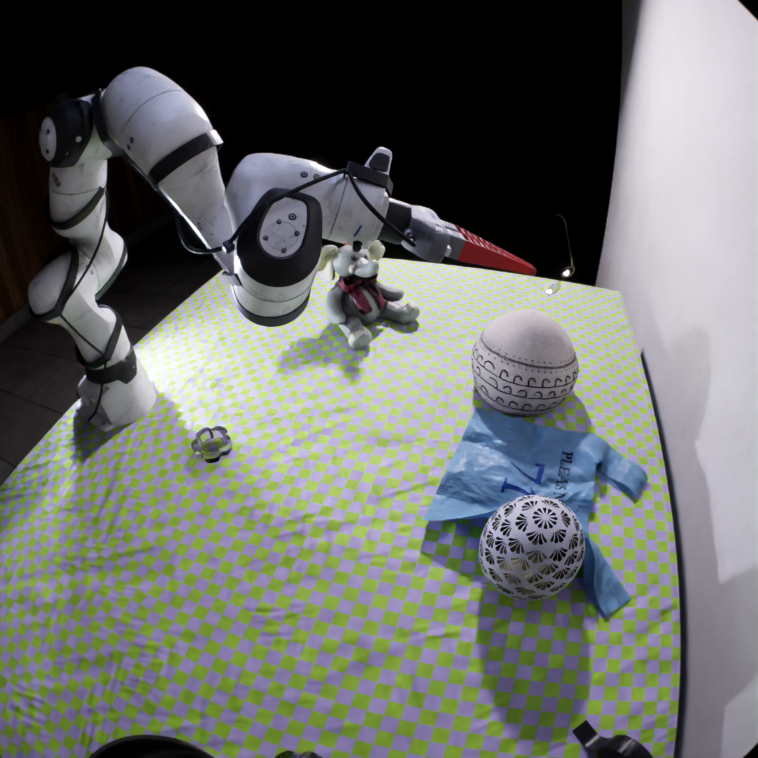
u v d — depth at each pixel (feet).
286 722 1.503
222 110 17.019
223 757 1.346
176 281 11.453
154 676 1.619
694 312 2.922
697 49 2.287
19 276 10.000
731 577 1.711
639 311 4.517
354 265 3.576
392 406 3.042
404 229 1.732
